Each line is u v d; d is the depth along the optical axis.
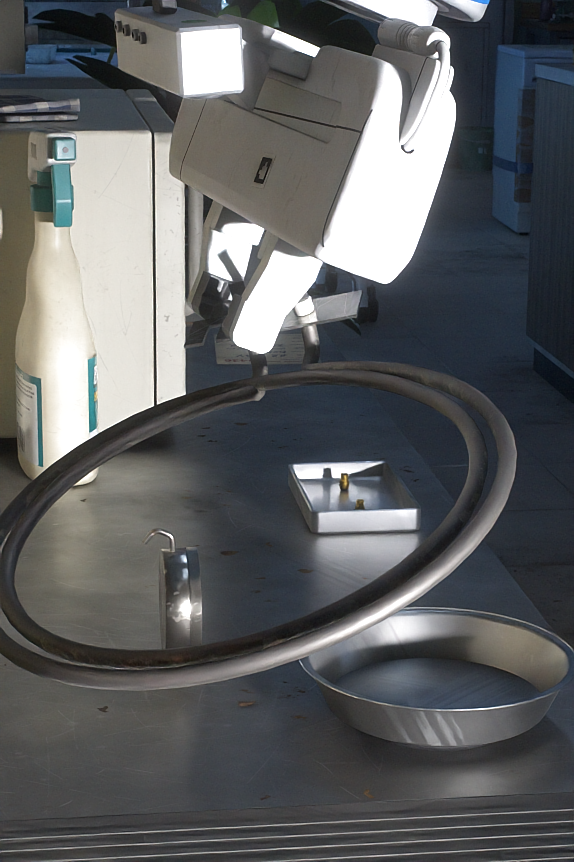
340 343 6.269
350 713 0.964
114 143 1.478
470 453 0.647
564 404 5.460
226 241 0.783
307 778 0.937
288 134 0.713
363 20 10.705
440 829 0.884
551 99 5.541
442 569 0.591
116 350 1.520
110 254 1.500
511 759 0.962
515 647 1.045
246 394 0.737
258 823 0.887
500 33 11.280
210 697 1.037
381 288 7.291
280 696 1.039
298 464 1.442
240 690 1.047
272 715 1.014
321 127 0.693
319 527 1.323
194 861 0.850
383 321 6.645
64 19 3.897
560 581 3.927
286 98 0.732
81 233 1.492
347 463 1.447
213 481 1.456
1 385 1.515
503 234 8.709
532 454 4.926
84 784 0.928
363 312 6.534
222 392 0.738
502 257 8.058
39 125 1.512
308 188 0.680
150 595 1.199
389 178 0.658
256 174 0.728
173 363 1.529
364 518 1.326
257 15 3.723
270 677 1.066
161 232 1.501
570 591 3.866
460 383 0.691
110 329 1.515
